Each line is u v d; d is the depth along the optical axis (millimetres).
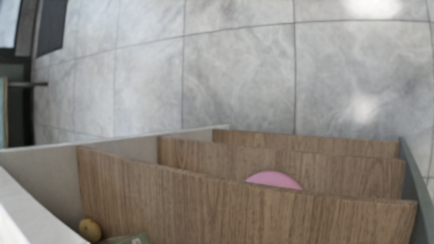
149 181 445
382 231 254
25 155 473
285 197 320
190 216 401
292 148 861
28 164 479
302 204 309
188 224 404
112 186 505
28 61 2319
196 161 721
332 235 287
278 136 886
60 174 546
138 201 464
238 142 966
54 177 532
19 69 2249
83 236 512
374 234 259
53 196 527
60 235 139
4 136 1743
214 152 690
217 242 377
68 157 565
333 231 287
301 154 571
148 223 454
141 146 751
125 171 479
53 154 532
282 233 323
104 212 531
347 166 517
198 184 390
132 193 472
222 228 371
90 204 561
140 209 463
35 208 170
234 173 661
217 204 374
